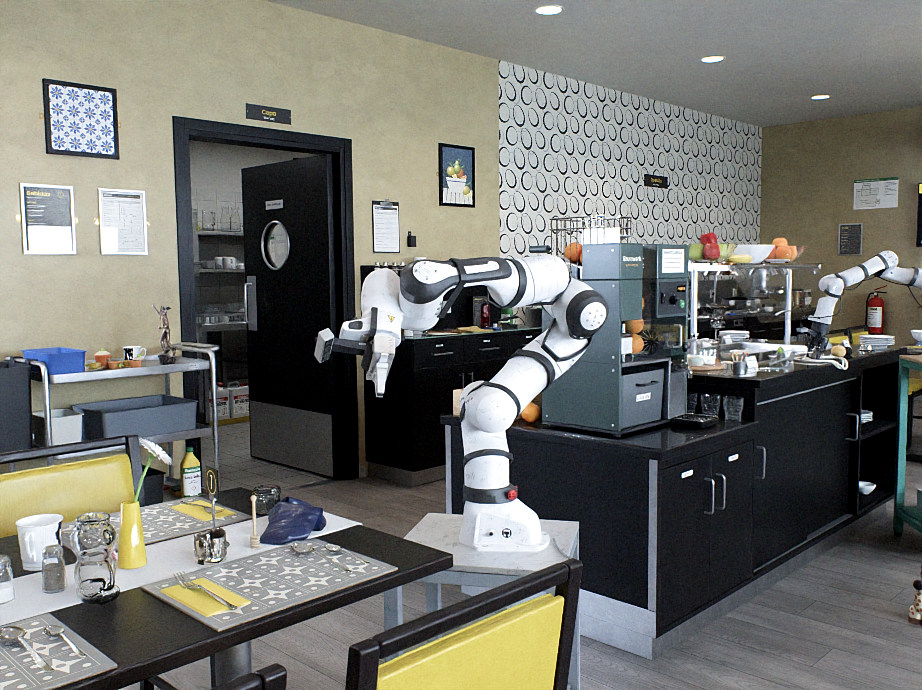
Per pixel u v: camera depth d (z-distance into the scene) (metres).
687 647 2.954
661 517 2.778
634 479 2.810
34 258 3.976
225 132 4.633
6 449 3.521
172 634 1.333
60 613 1.421
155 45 4.338
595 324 1.974
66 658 1.243
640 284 2.957
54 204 4.021
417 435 5.147
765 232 9.321
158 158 4.382
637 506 2.809
